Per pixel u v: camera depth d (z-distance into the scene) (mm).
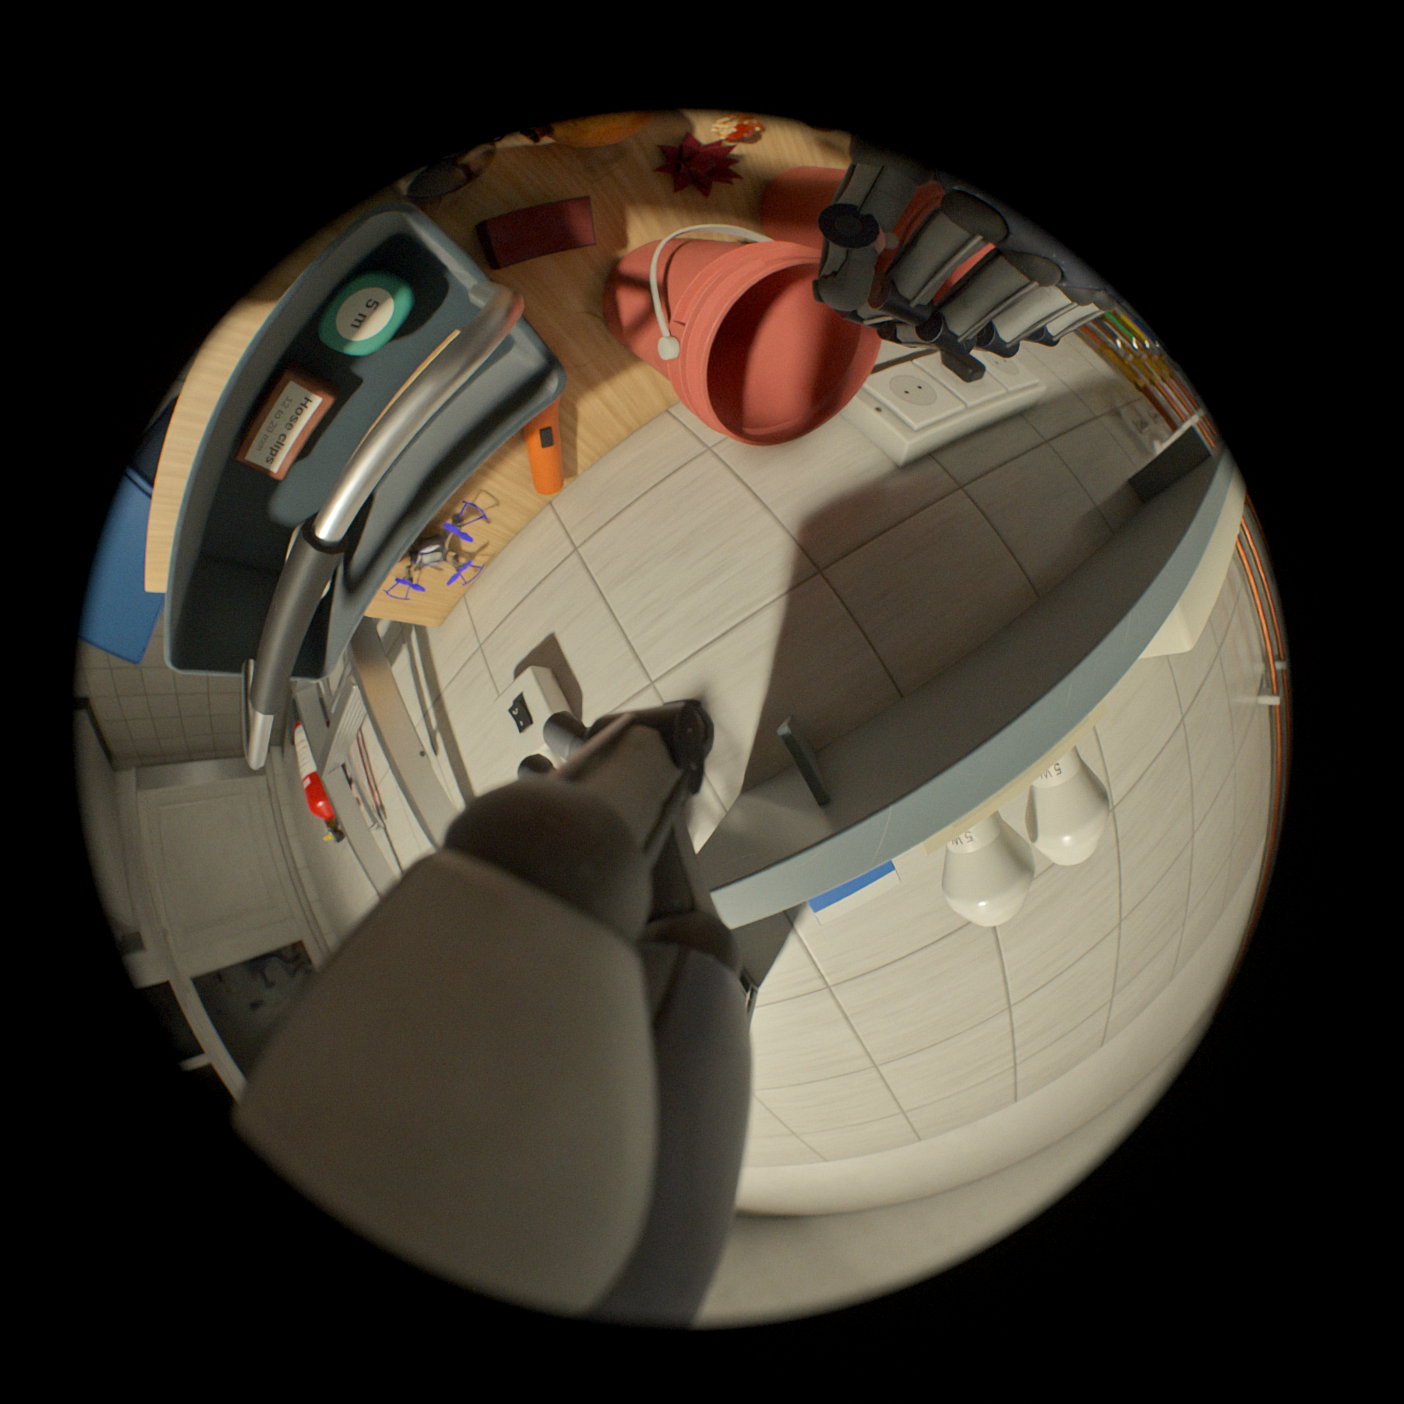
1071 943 188
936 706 169
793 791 204
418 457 195
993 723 93
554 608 393
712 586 329
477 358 60
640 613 355
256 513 120
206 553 88
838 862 106
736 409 230
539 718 355
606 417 308
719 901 120
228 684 678
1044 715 79
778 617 310
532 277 110
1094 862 188
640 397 299
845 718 294
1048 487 189
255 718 103
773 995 321
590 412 291
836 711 296
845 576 286
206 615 99
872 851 102
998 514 222
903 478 256
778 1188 309
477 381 181
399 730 409
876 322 53
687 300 109
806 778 147
